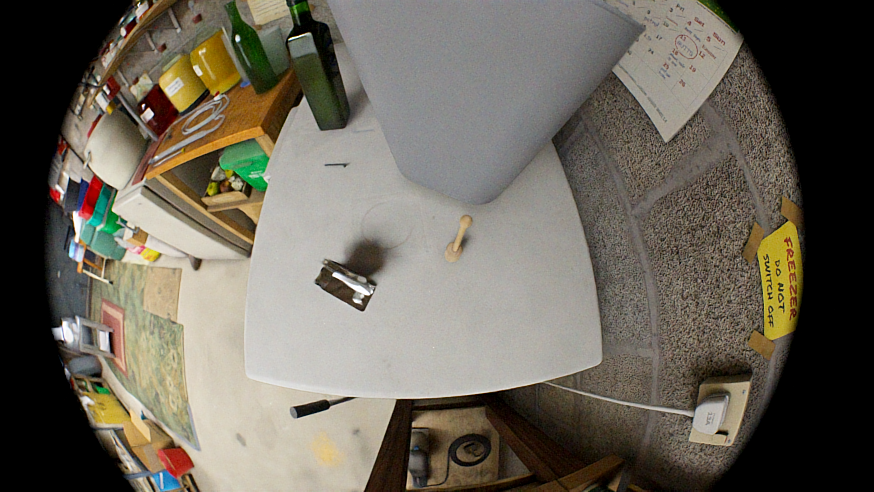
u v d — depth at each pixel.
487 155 0.203
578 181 0.430
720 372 0.076
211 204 0.731
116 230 0.763
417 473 0.551
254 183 0.687
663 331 0.203
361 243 0.317
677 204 0.187
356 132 0.391
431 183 0.308
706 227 0.138
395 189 0.347
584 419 0.337
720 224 0.113
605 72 0.087
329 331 0.276
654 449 0.126
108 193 0.612
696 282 0.154
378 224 0.327
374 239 0.320
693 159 0.143
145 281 1.054
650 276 0.244
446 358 0.268
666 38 0.097
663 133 0.182
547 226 0.330
